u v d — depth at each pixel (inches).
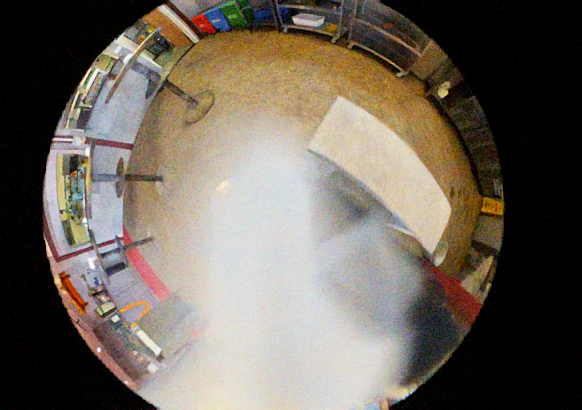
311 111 34.85
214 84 39.68
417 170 16.08
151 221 57.10
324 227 10.71
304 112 35.36
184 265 54.39
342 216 10.29
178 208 50.06
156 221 55.66
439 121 19.56
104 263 52.69
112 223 61.46
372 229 2.77
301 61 31.51
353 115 17.94
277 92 35.84
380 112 29.27
